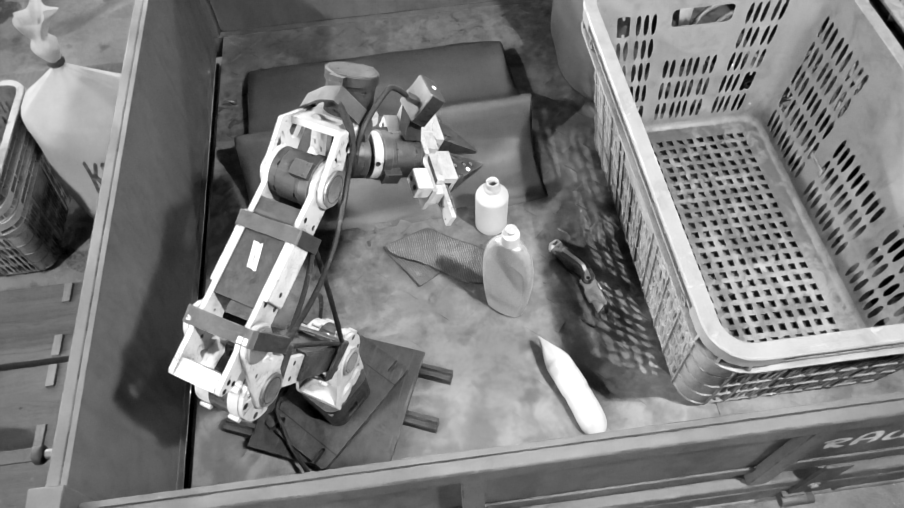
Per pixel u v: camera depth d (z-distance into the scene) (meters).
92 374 0.849
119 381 0.920
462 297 1.237
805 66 1.260
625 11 1.201
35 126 1.860
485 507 0.956
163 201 1.168
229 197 1.381
